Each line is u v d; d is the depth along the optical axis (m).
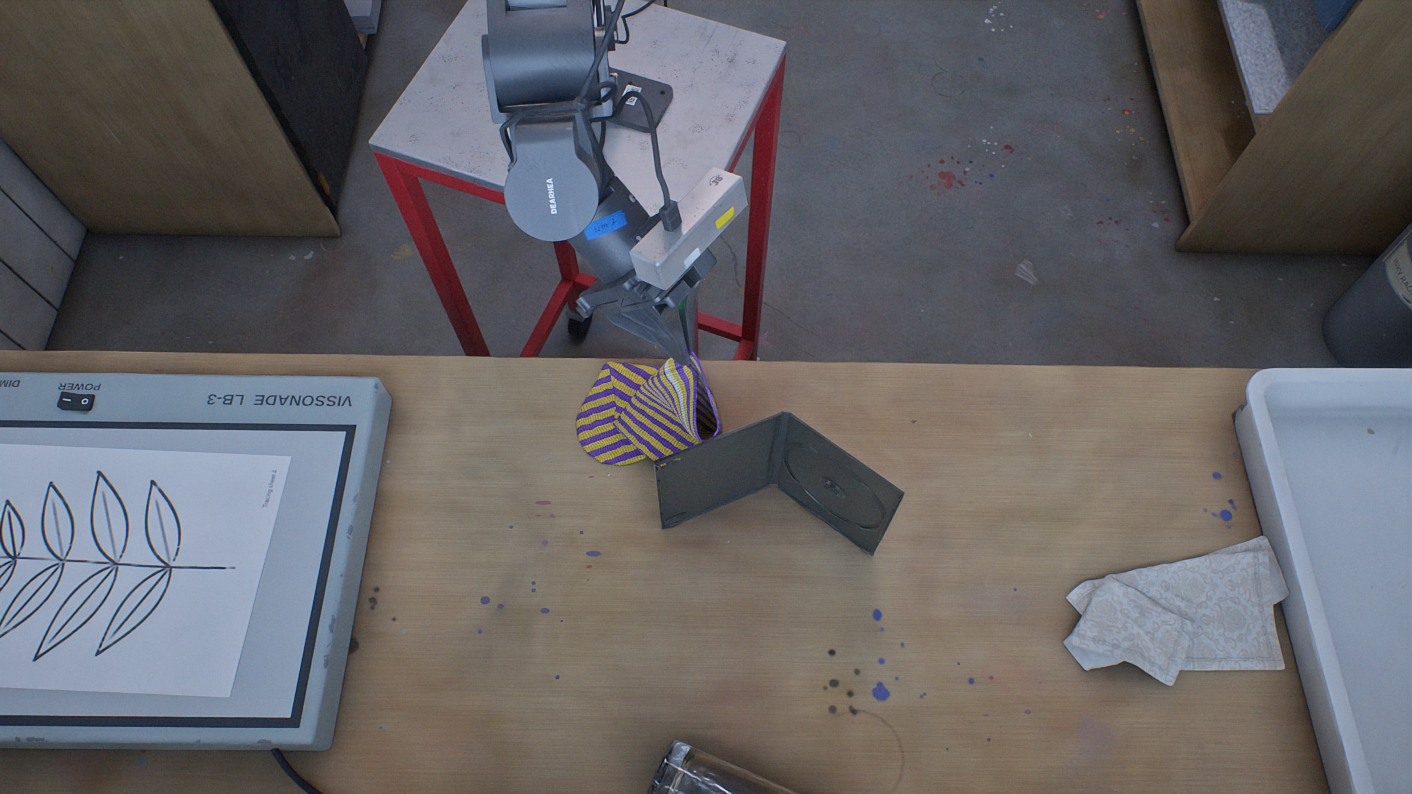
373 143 1.106
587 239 0.679
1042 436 0.953
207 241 2.114
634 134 1.118
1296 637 0.856
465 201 2.173
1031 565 0.896
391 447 0.935
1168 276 2.120
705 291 2.082
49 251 1.995
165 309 2.039
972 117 2.305
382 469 0.926
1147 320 2.070
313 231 2.106
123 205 2.029
